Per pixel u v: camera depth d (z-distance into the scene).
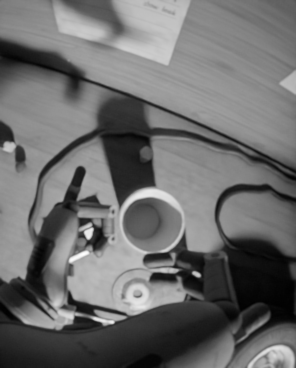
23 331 0.059
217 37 0.278
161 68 0.383
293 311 0.470
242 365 0.334
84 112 0.474
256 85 0.336
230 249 0.475
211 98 0.415
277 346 0.357
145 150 0.433
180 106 0.479
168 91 0.443
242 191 0.494
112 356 0.061
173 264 0.178
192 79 0.383
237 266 0.466
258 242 0.489
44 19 0.332
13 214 0.414
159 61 0.366
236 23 0.245
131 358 0.062
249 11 0.221
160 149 0.487
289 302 0.472
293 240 0.507
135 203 0.434
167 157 0.487
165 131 0.497
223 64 0.322
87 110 0.476
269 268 0.483
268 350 0.354
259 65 0.295
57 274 0.203
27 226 0.415
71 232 0.223
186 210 0.474
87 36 0.353
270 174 0.525
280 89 0.320
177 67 0.367
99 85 0.543
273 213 0.509
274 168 0.531
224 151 0.502
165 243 0.367
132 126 0.486
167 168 0.483
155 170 0.477
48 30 0.359
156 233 0.442
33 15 0.326
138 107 0.496
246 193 0.505
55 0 0.285
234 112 0.428
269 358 0.382
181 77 0.389
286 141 0.445
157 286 0.176
